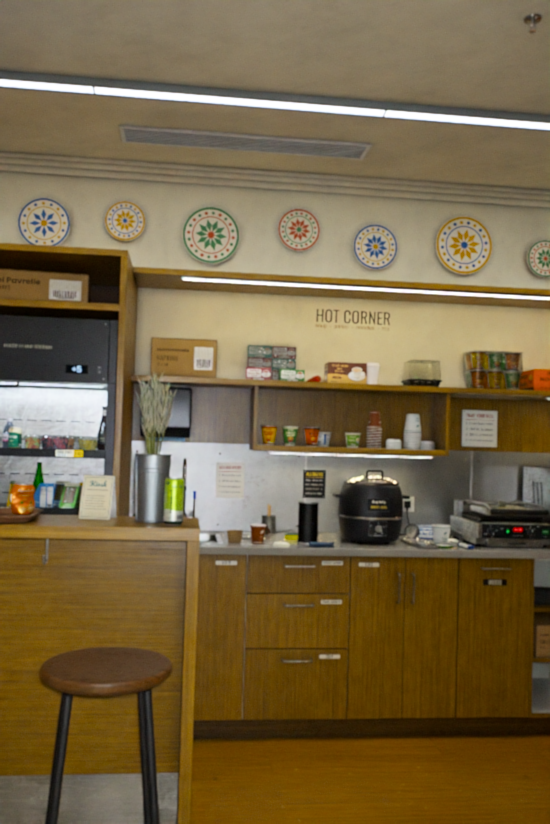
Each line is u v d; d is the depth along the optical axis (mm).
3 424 4021
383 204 4415
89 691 1817
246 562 3664
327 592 3704
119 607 2493
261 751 3536
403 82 3191
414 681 3739
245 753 3508
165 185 4276
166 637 2508
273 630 3669
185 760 2234
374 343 4370
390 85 3221
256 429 4040
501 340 4456
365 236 4366
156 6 2684
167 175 4257
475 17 2692
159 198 4270
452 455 4402
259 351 4192
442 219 4452
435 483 4386
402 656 3736
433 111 3396
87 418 4071
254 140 3842
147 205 4262
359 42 2884
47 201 4171
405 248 4422
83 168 4192
